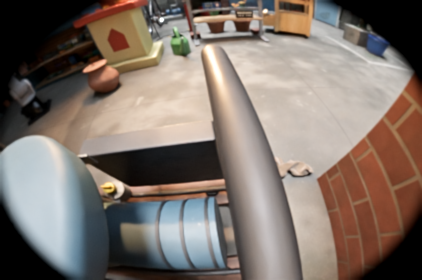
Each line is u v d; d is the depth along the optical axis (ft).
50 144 0.585
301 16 4.077
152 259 0.835
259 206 0.215
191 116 2.853
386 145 0.879
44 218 0.366
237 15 3.877
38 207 0.382
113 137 1.004
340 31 6.282
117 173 1.223
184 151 1.006
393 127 0.785
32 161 0.497
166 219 0.955
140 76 3.875
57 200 0.418
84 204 0.484
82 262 0.342
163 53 4.633
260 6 3.696
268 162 0.256
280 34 5.204
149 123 2.861
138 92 3.448
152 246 0.845
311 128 2.513
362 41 4.555
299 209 1.864
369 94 2.923
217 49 0.485
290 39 4.831
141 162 1.086
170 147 0.951
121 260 0.856
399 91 2.997
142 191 1.943
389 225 0.783
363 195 1.154
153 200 1.870
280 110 2.771
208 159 1.131
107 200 1.301
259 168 0.246
